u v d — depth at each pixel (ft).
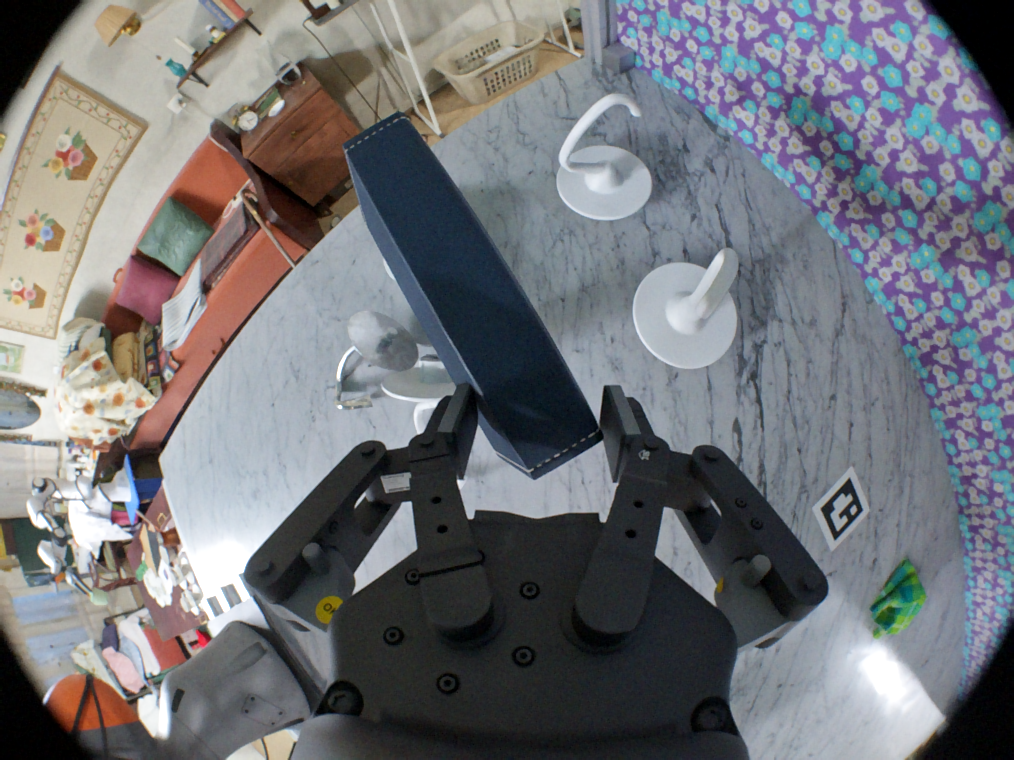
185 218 3.546
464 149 1.409
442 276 0.394
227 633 1.198
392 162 0.390
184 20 1.453
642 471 0.286
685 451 1.058
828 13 0.302
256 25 2.276
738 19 0.597
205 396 1.687
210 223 4.170
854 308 0.923
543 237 1.264
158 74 1.828
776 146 0.937
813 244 0.992
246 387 1.576
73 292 2.902
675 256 1.136
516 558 0.219
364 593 0.192
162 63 1.742
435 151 1.448
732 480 0.260
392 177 0.391
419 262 0.394
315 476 1.393
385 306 1.394
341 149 4.130
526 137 1.341
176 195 3.325
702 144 1.146
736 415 1.026
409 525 1.259
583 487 1.127
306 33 2.870
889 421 0.830
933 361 0.671
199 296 3.673
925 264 0.558
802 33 0.444
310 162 3.990
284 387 1.495
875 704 0.512
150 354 4.054
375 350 1.144
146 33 1.171
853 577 0.785
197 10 1.464
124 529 4.258
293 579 0.202
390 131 0.389
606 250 1.200
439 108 4.997
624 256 1.182
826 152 0.731
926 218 0.468
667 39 0.943
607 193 1.133
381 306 1.399
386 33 3.330
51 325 2.710
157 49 1.506
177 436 1.763
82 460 4.368
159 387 4.112
